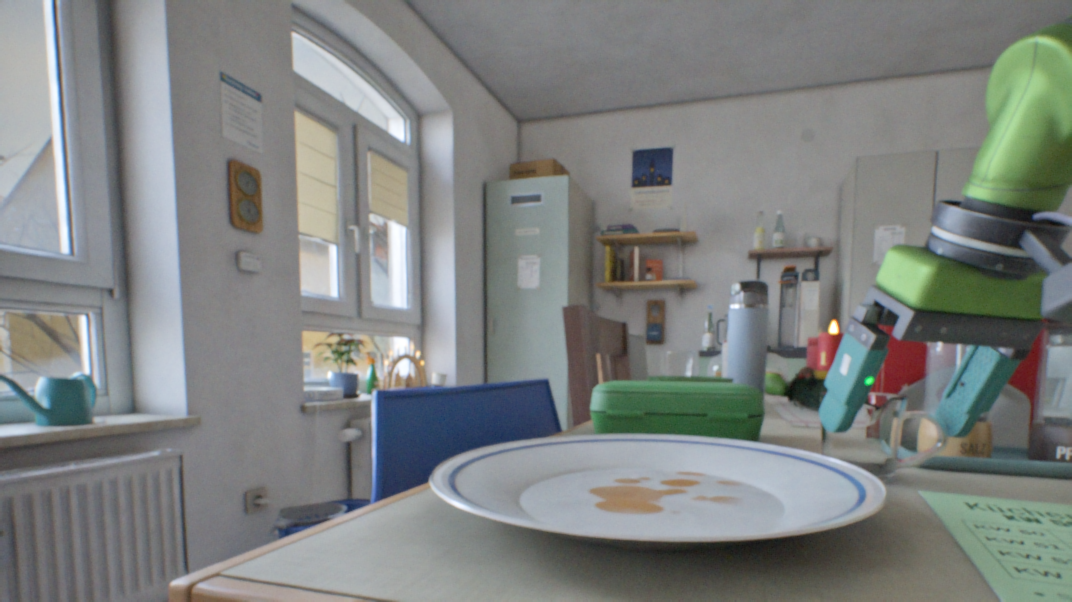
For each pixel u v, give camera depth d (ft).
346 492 7.408
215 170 5.437
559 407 10.823
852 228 9.459
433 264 10.059
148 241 5.195
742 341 3.376
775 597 0.633
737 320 3.391
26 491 3.768
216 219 5.464
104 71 5.084
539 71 10.283
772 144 11.023
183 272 5.162
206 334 5.403
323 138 7.686
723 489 1.103
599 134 11.978
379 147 8.789
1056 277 0.804
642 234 11.124
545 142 12.332
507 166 11.992
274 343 6.190
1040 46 0.823
